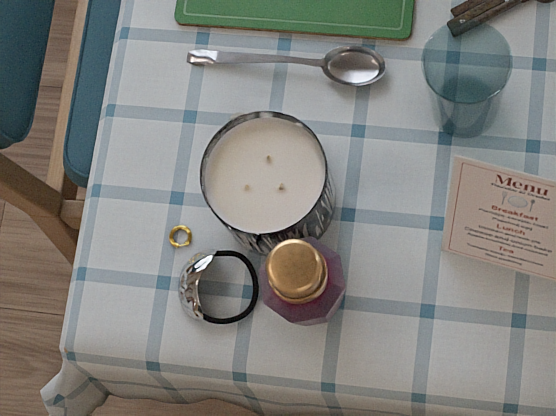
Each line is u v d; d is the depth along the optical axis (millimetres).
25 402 1784
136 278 1034
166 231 1042
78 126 1393
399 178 1027
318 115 1052
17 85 1253
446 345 983
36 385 1789
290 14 1075
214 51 1076
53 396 1119
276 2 1080
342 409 1070
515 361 972
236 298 1018
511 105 1031
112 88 1086
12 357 1805
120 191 1058
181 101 1073
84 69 1414
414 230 1013
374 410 1056
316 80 1062
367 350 991
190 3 1092
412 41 1060
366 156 1036
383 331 993
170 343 1015
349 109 1050
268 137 971
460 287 995
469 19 1050
